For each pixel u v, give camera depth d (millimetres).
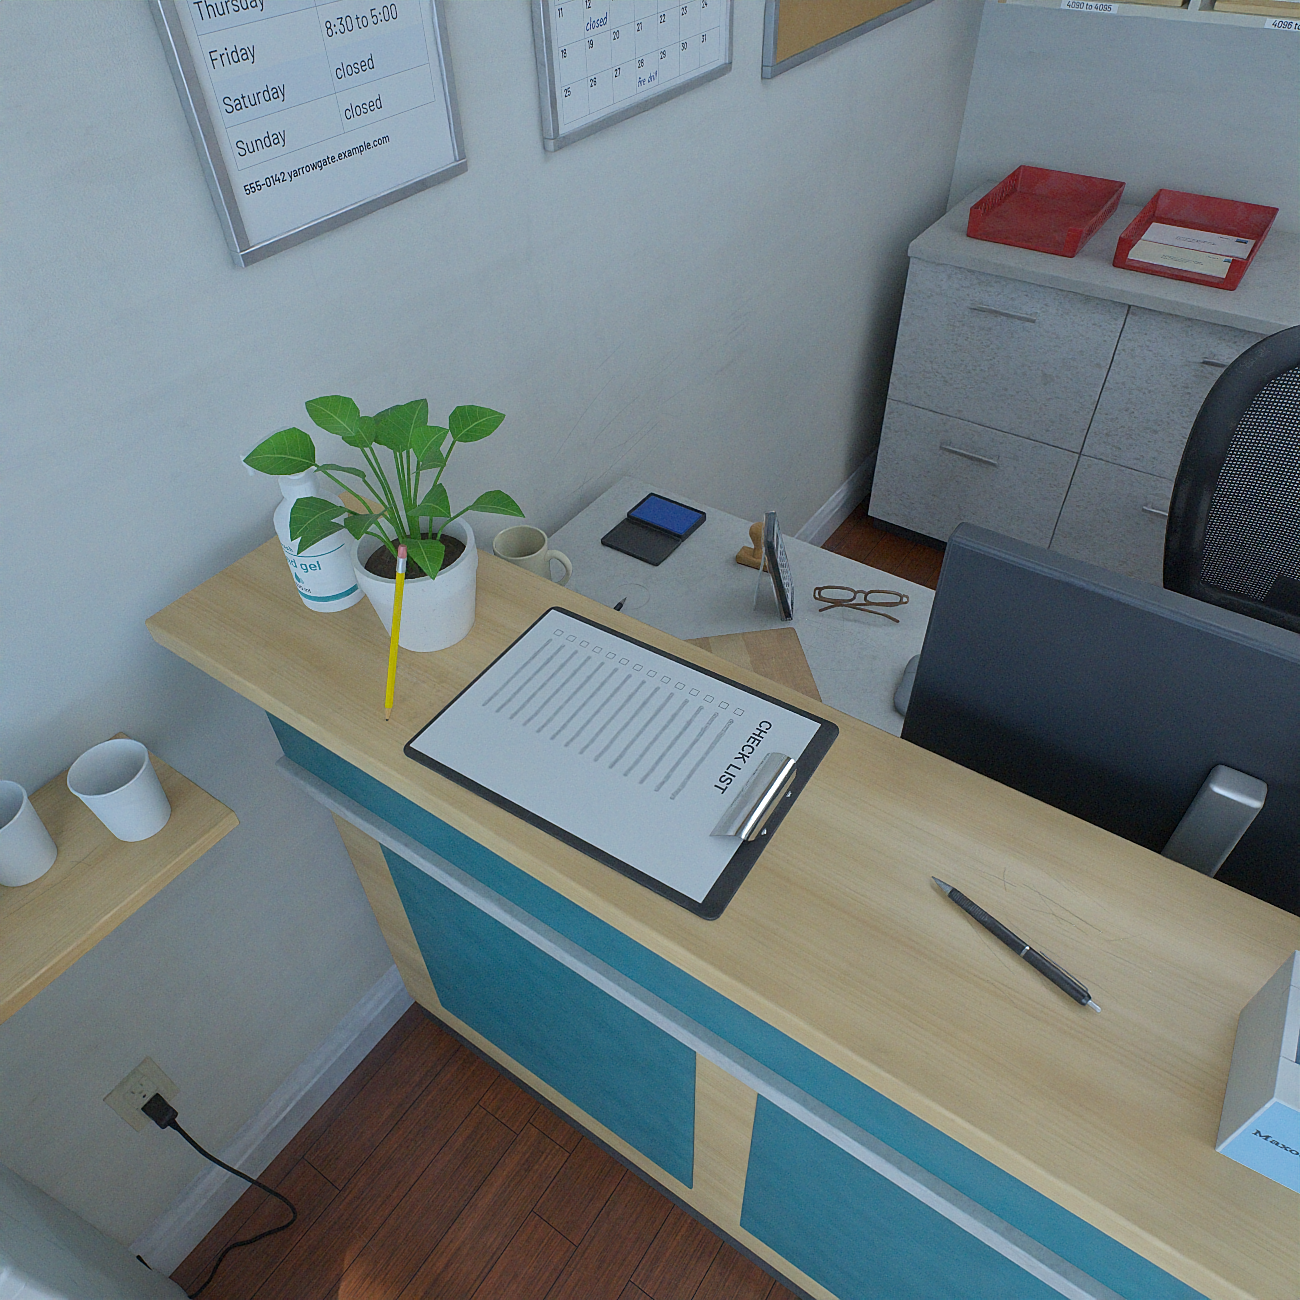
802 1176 1096
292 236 980
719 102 1542
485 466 1407
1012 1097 619
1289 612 1651
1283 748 723
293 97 930
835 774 811
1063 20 2215
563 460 1566
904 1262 1071
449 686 897
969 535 783
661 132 1447
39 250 809
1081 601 748
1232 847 770
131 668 1040
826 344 2286
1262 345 1429
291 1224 1553
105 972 1176
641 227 1497
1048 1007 661
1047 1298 911
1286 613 1651
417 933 1423
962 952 692
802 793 798
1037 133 2381
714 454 2016
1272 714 712
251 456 838
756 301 1908
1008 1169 608
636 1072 1218
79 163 808
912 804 787
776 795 779
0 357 815
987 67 2359
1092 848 752
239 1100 1506
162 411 956
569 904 965
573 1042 1297
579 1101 1457
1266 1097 544
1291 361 1424
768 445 2232
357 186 1028
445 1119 1664
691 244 1634
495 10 1105
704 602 1413
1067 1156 592
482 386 1334
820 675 1299
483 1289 1481
